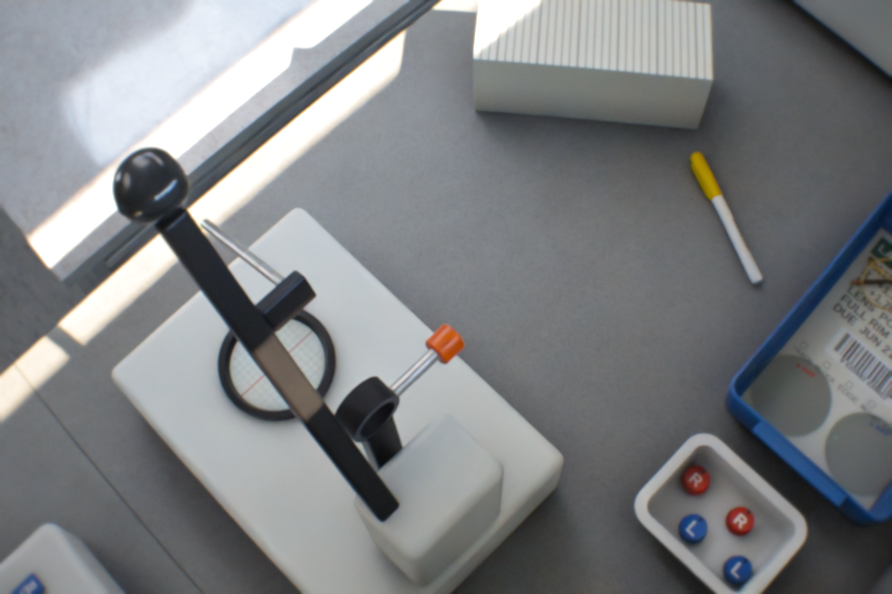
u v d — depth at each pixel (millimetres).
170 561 815
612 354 876
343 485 752
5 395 871
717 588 770
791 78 979
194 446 765
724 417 853
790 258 906
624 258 909
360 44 1218
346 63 1252
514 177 942
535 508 828
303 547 735
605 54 895
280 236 829
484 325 888
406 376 608
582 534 819
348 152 955
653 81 896
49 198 1136
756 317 886
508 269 907
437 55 995
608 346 879
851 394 852
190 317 804
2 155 1160
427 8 1291
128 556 817
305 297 519
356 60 1256
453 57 993
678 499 824
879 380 856
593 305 893
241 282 815
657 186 936
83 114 1178
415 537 612
